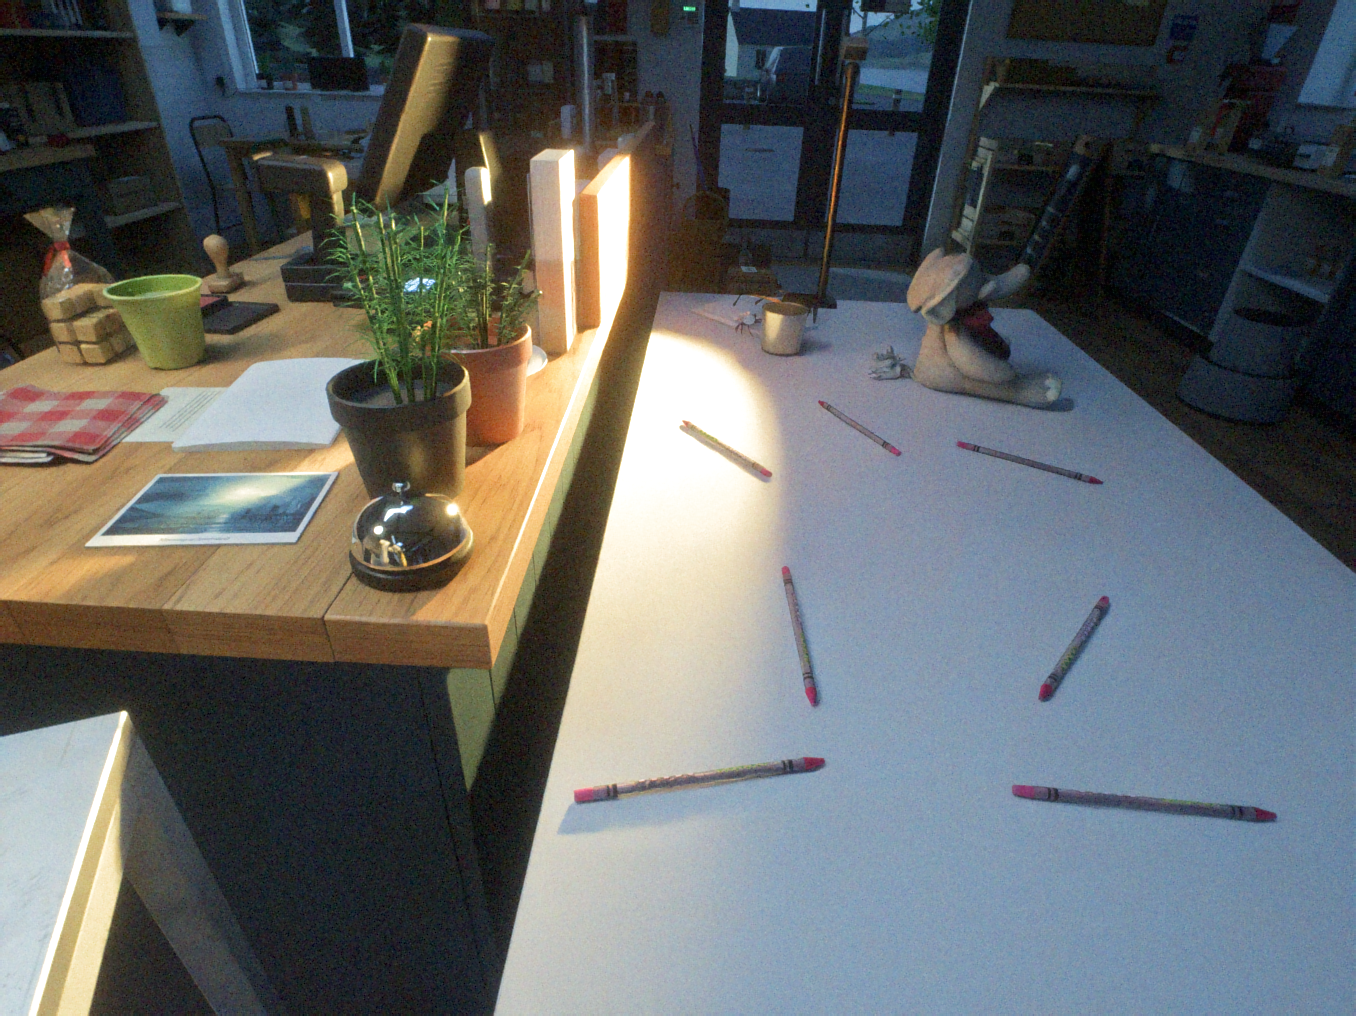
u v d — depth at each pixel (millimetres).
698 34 4432
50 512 555
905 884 440
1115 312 4364
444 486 575
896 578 703
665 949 403
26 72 3353
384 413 513
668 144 3022
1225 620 664
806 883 439
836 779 504
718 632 629
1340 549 2221
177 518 550
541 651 874
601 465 1402
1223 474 911
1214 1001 386
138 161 3849
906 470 890
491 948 704
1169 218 4018
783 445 936
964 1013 379
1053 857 457
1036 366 1220
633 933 410
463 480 603
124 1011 813
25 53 3341
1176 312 3921
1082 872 449
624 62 4428
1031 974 397
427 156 1200
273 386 750
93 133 3341
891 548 746
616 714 547
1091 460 931
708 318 1372
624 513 786
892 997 385
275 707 533
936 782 504
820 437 960
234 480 600
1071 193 3969
